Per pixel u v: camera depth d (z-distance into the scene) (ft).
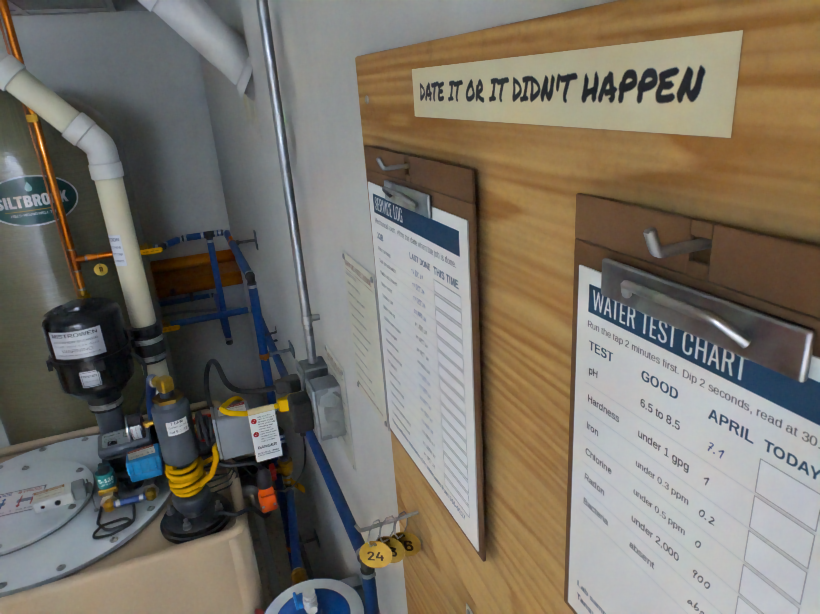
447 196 1.404
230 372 9.486
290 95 3.232
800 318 0.633
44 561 3.951
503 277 1.294
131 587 3.889
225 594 4.164
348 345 3.085
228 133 6.768
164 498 4.480
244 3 4.049
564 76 0.970
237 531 4.077
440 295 1.548
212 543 4.006
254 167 5.217
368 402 2.914
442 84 1.386
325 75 2.500
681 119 0.768
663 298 0.742
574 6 0.991
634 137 0.853
